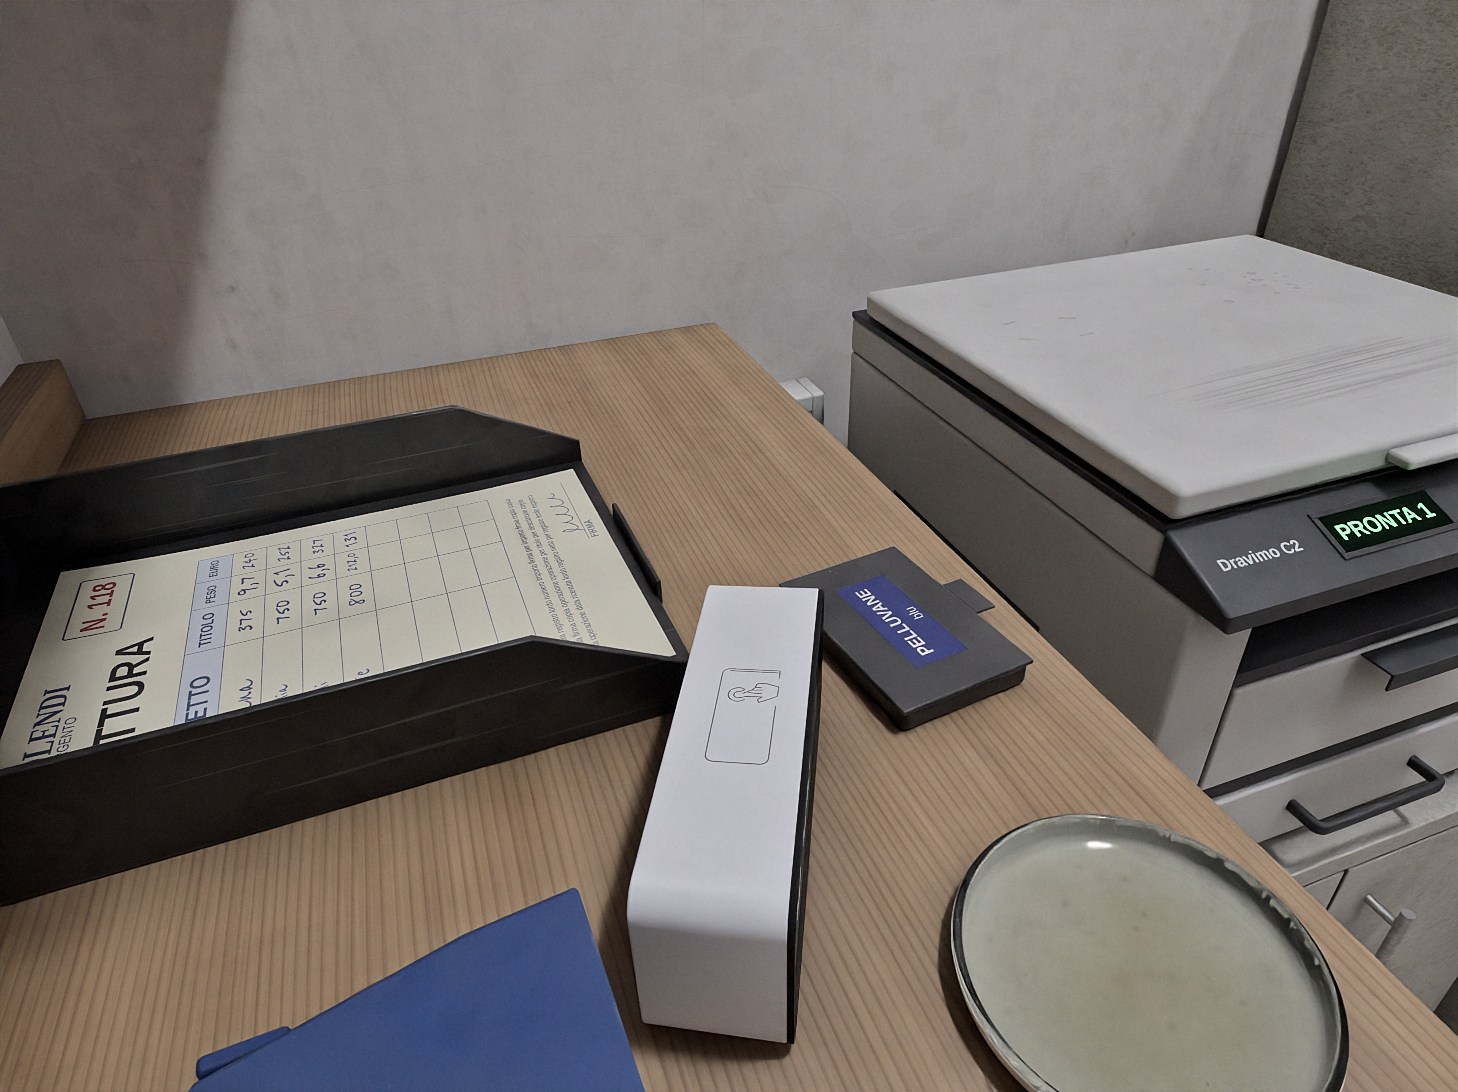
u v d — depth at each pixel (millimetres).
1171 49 906
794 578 492
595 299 838
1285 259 855
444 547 541
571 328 844
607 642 460
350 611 491
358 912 345
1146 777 388
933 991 312
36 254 679
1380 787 725
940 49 829
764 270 879
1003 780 389
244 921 344
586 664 396
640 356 802
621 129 772
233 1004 317
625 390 742
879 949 326
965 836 365
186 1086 294
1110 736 408
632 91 760
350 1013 242
